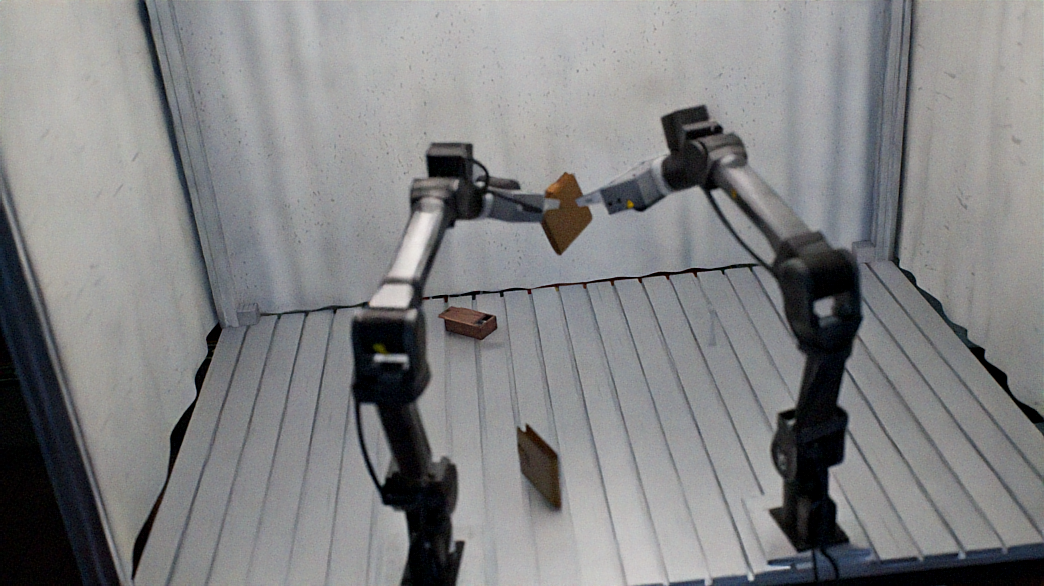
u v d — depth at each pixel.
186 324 2.213
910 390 1.975
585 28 2.223
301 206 2.351
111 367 1.742
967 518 1.660
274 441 2.002
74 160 1.666
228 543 1.755
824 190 2.395
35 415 1.430
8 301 1.345
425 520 1.548
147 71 2.120
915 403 1.938
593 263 2.447
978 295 2.055
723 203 2.404
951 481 1.740
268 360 2.293
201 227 2.307
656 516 1.725
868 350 2.115
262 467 1.933
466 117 2.289
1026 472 1.745
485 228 2.393
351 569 1.675
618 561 1.659
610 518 1.739
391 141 2.303
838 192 2.408
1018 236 1.886
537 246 2.420
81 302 1.649
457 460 1.902
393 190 2.349
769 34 2.243
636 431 1.934
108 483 1.656
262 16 2.173
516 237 2.409
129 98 1.971
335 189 2.340
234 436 2.028
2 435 3.573
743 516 1.708
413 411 1.470
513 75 2.249
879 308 2.246
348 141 2.300
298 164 2.314
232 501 1.854
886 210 2.386
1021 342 1.886
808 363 1.505
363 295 2.461
